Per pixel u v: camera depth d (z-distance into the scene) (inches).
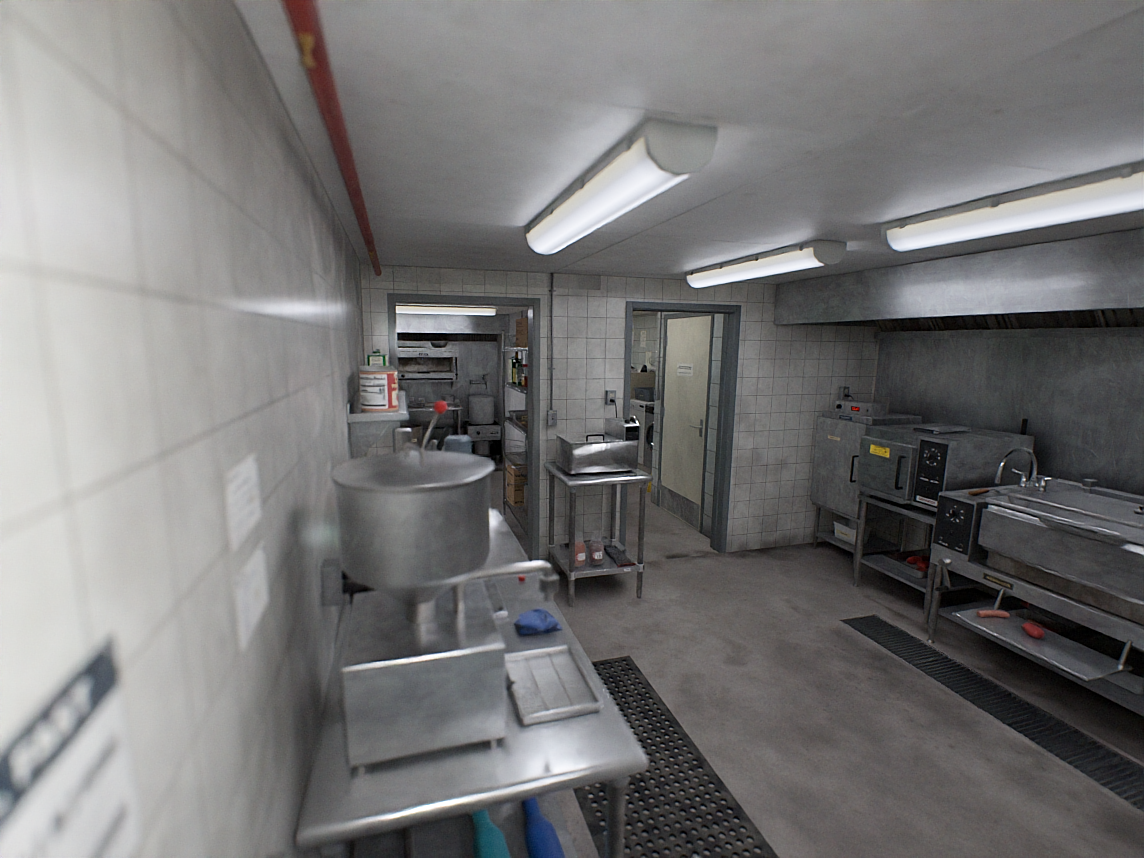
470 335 307.57
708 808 80.06
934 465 130.47
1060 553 99.95
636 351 372.26
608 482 137.52
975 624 103.38
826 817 79.06
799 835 76.11
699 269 136.86
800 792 83.53
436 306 222.96
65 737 13.31
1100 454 125.43
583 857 72.62
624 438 142.25
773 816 79.20
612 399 156.83
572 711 49.38
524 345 177.90
